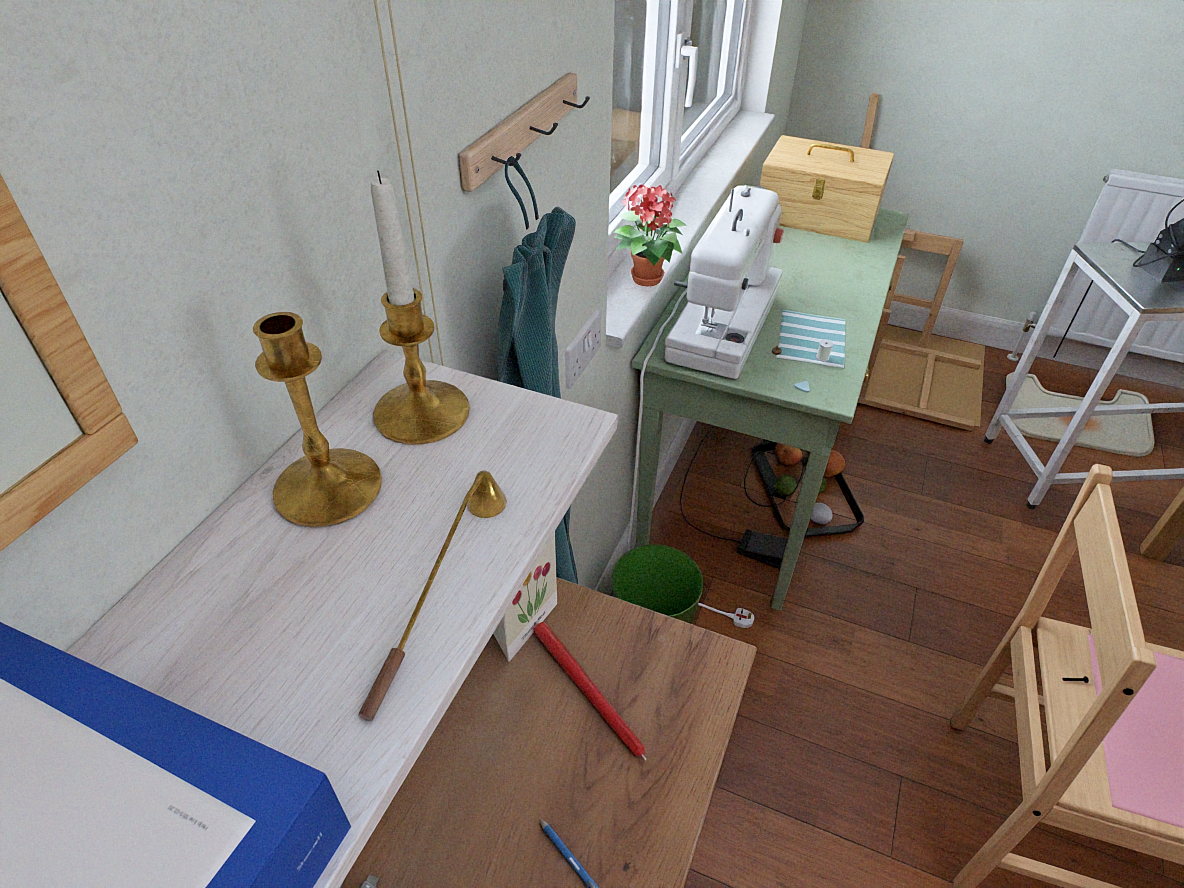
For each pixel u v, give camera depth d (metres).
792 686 1.994
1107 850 1.712
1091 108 2.485
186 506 0.640
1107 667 1.164
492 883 0.917
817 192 2.129
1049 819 1.373
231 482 0.681
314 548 0.639
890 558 2.301
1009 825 1.436
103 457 0.528
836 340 1.825
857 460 2.604
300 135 0.645
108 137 0.494
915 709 1.951
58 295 0.468
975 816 1.763
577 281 1.328
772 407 1.731
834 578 2.246
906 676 2.018
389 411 0.748
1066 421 2.722
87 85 0.473
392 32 0.686
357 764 0.508
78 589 0.565
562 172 1.149
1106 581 1.229
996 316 3.017
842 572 2.262
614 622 1.182
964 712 1.859
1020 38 2.443
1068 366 2.994
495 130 0.917
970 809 1.774
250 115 0.592
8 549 0.507
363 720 0.530
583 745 1.041
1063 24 2.380
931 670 2.031
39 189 0.463
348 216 0.729
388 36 0.713
